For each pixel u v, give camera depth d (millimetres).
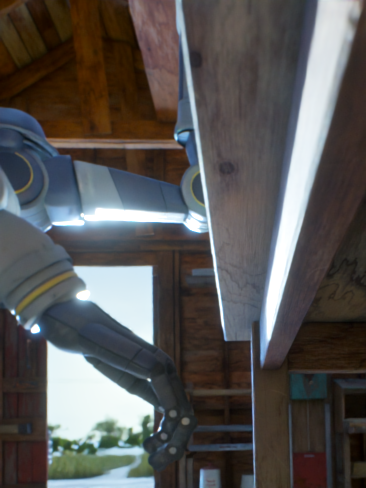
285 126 347
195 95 314
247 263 601
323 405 3836
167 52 2154
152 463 374
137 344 344
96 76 2578
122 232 3821
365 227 510
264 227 504
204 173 403
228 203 453
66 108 3967
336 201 275
